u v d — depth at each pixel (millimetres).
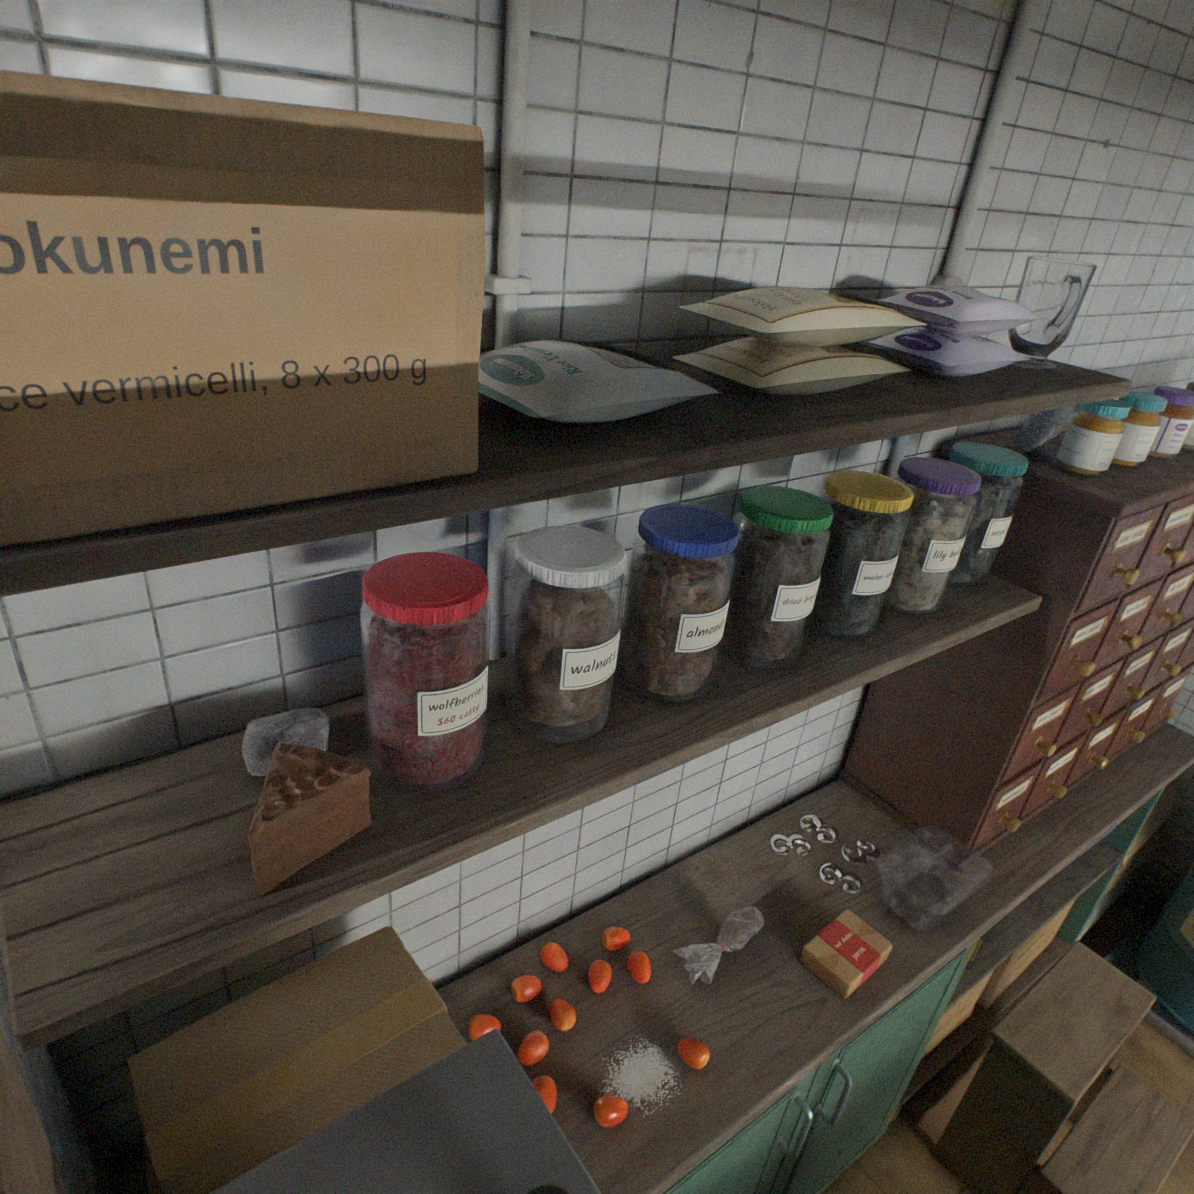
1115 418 1184
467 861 1094
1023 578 1255
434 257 457
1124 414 1158
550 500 896
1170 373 1747
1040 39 1027
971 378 964
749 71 799
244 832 671
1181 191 1416
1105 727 1622
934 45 926
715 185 836
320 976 872
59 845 642
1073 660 1301
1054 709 1364
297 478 467
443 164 440
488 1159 383
